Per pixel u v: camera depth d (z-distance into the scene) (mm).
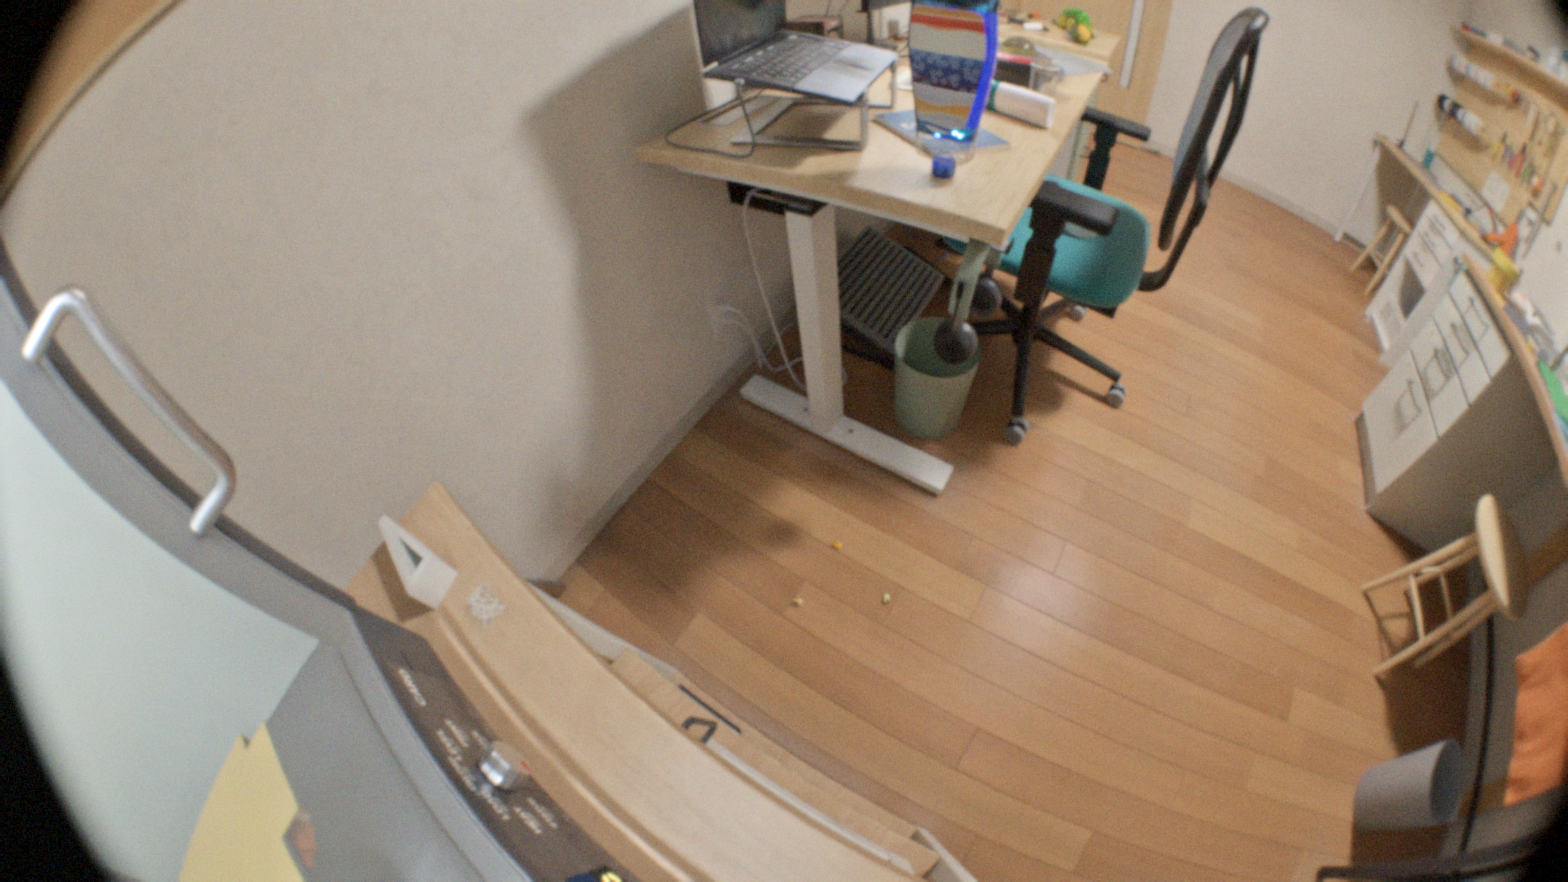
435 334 590
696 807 202
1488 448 469
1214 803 585
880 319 1352
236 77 201
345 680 157
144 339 202
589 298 823
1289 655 727
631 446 1086
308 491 466
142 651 63
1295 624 765
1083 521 1018
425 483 652
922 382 1021
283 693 147
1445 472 613
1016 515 1046
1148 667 796
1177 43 1778
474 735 187
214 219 252
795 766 725
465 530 309
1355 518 879
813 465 1169
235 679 117
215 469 92
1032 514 1043
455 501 337
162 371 234
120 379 176
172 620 85
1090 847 600
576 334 830
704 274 1065
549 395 828
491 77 490
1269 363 1256
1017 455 1141
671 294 1003
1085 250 887
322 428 469
